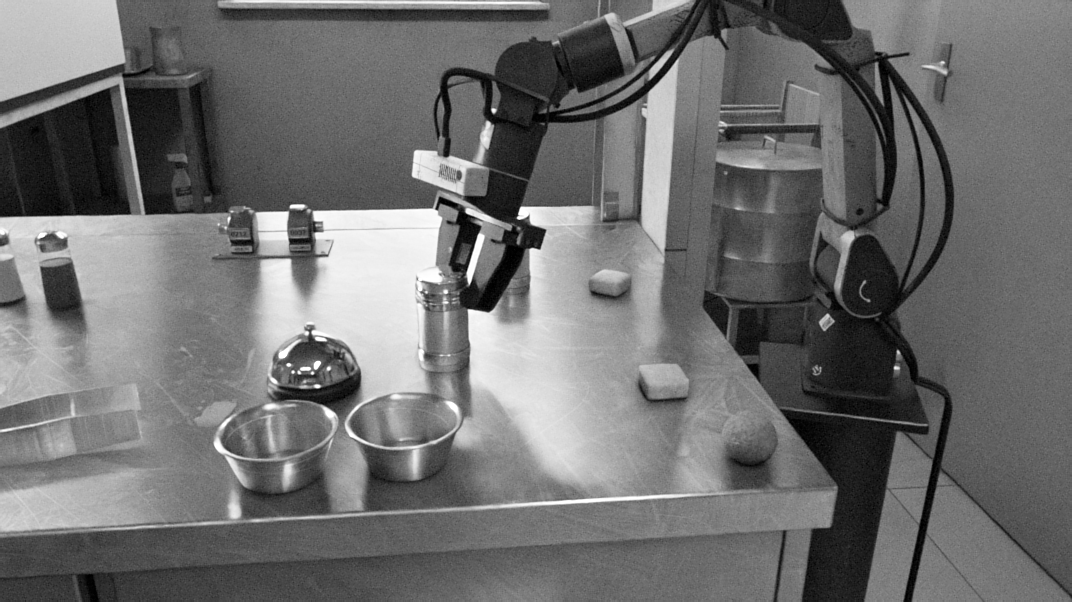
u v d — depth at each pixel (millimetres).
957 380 2227
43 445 669
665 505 643
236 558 618
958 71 2174
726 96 4183
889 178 800
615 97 1246
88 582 678
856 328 887
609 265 1120
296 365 755
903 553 1989
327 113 4002
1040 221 1902
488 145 796
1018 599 1850
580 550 666
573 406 766
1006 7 1986
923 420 862
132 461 676
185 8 3768
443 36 3933
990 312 2085
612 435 721
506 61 774
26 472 660
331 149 4065
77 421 675
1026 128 1935
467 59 3982
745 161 2483
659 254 1164
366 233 1237
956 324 2222
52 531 595
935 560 1967
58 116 3875
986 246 2091
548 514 634
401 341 892
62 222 1271
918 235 816
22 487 641
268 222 1282
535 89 776
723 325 2813
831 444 900
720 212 2551
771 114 3204
